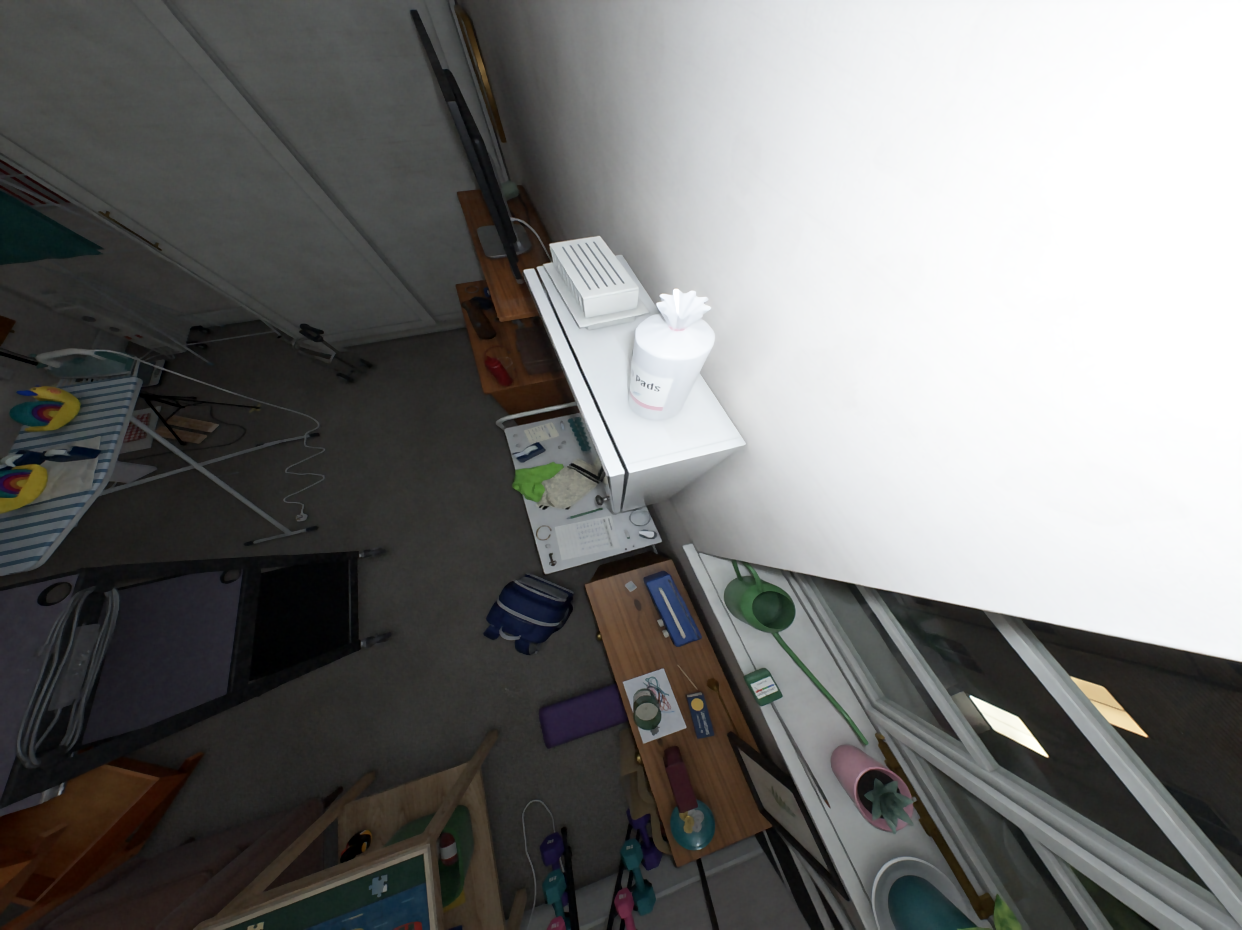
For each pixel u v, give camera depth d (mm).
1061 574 131
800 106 159
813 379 218
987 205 112
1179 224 82
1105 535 115
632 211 393
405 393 2284
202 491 1924
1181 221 82
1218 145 74
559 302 430
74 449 1099
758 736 912
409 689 1511
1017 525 139
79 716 712
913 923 467
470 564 1770
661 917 1092
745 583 676
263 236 1639
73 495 1082
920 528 184
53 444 1165
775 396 264
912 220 134
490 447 2103
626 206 404
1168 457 97
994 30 97
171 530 1816
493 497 1948
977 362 131
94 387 1283
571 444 1320
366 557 1688
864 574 243
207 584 1127
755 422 308
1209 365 85
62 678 717
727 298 276
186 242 1579
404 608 1665
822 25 138
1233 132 73
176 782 1305
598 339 401
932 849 545
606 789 1370
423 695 1502
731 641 678
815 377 216
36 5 942
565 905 1130
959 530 163
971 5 100
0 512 1004
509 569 1763
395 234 1812
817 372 213
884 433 183
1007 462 134
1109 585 119
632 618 1002
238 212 1520
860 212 152
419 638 1605
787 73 159
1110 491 110
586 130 435
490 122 1436
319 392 2271
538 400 1524
